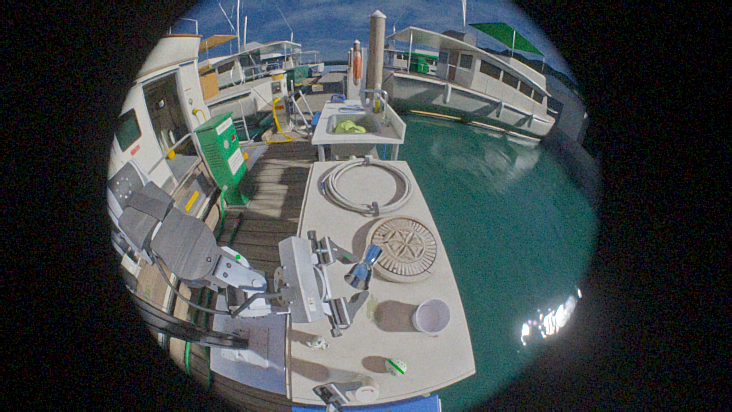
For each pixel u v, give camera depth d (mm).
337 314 213
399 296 423
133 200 72
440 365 254
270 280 1152
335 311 215
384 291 436
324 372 259
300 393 201
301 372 251
